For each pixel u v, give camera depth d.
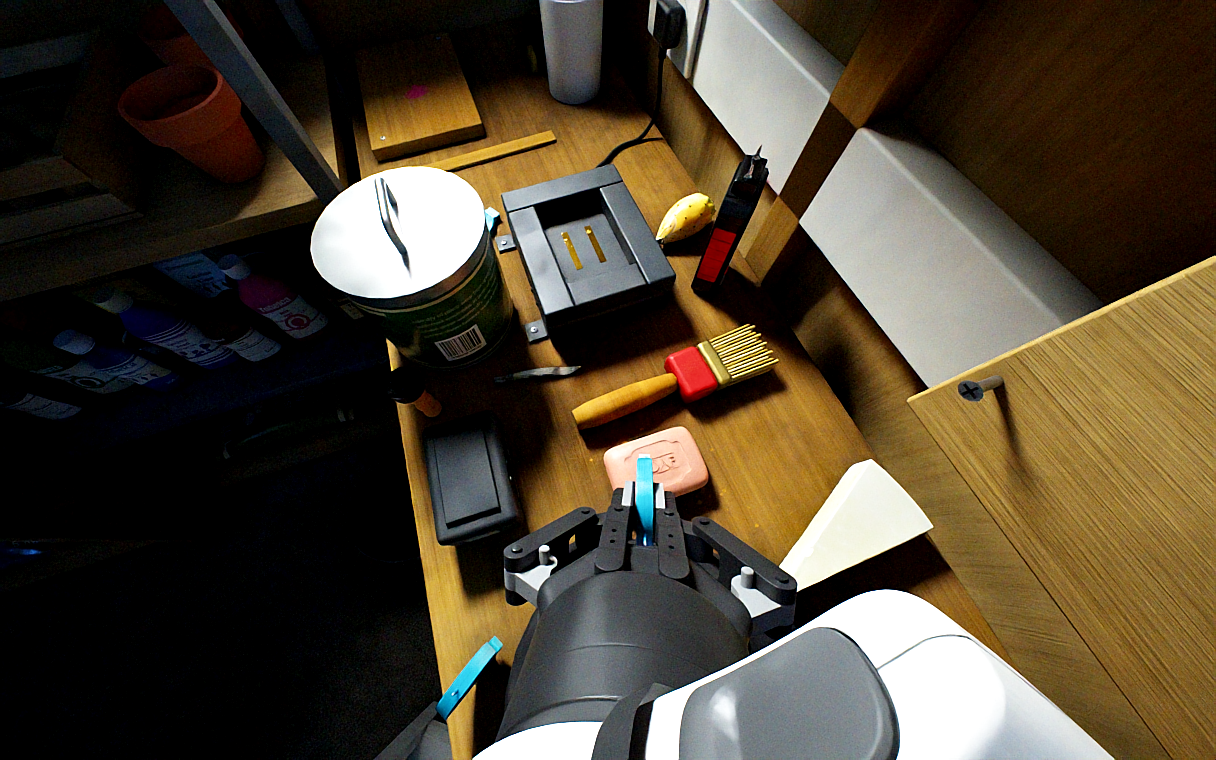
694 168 0.610
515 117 0.615
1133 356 0.105
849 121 0.308
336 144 0.578
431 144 0.584
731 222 0.360
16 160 0.552
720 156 0.538
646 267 0.412
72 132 0.458
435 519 0.328
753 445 0.392
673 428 0.379
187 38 0.510
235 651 1.095
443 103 0.602
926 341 0.304
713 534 0.189
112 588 1.169
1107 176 0.216
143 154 0.549
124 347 0.748
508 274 0.488
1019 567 0.328
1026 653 0.346
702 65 0.456
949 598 0.334
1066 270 0.241
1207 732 0.115
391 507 1.186
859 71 0.288
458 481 0.336
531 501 0.375
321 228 0.331
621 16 0.678
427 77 0.632
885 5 0.259
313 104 0.610
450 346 0.385
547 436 0.401
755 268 0.481
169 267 0.810
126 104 0.459
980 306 0.262
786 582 0.155
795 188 0.381
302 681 1.063
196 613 1.136
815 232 0.375
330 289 0.757
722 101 0.442
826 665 0.052
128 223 0.514
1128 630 0.125
